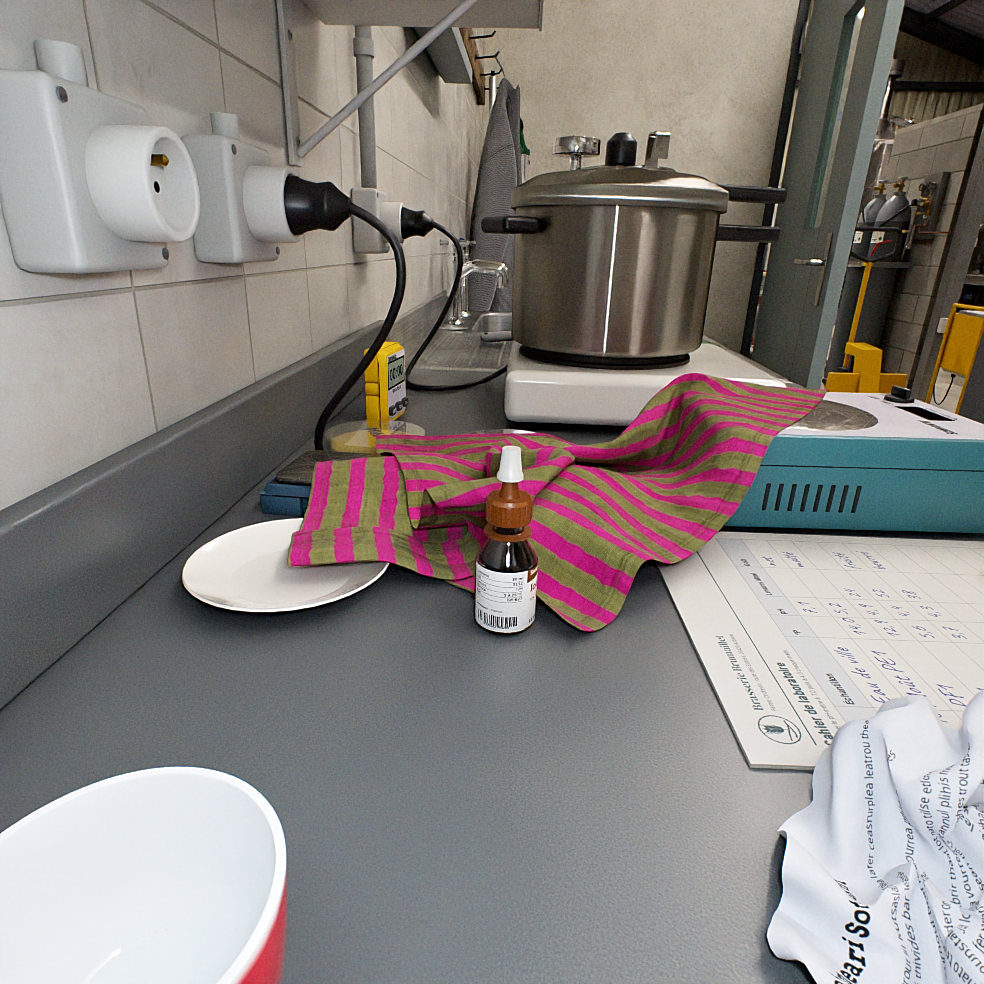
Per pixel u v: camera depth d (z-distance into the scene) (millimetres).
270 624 322
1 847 146
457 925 183
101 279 336
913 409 497
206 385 451
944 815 188
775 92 2603
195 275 430
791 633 324
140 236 296
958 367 4240
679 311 648
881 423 454
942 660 306
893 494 429
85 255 277
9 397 280
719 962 176
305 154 587
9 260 277
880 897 178
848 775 210
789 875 184
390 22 637
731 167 2707
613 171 605
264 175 424
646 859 204
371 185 806
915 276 4800
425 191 1336
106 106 286
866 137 1690
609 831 214
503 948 178
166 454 368
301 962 173
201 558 359
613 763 242
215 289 458
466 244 1432
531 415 653
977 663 305
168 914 171
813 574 383
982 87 11864
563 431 669
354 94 785
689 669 297
